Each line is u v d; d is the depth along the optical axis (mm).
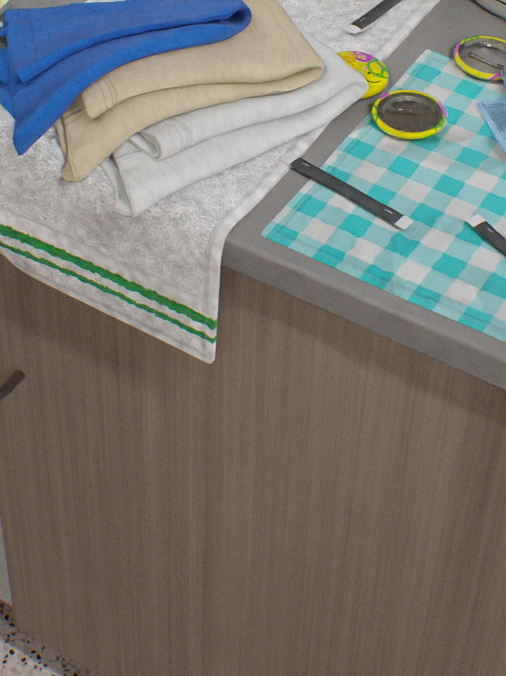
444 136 1203
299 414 1199
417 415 1126
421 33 1305
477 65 1266
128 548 1448
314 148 1189
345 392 1155
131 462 1363
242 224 1123
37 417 1405
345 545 1262
